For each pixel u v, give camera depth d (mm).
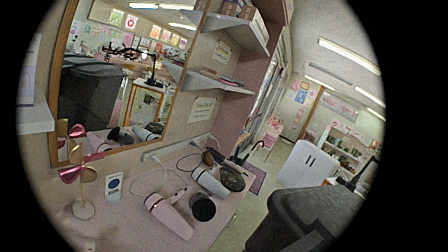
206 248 494
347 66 2391
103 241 380
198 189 797
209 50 782
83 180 395
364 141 4527
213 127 1241
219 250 1270
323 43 2014
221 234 1463
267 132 4230
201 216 614
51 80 288
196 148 1189
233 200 798
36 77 260
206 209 628
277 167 3463
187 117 894
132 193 618
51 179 370
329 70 3295
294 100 5924
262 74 1038
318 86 5413
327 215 292
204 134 1149
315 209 340
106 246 369
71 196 453
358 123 4659
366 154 4463
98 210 476
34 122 161
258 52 996
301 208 336
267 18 943
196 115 967
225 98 1179
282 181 2791
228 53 952
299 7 1565
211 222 621
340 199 420
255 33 649
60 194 410
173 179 804
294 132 5996
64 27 262
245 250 401
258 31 727
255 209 1975
